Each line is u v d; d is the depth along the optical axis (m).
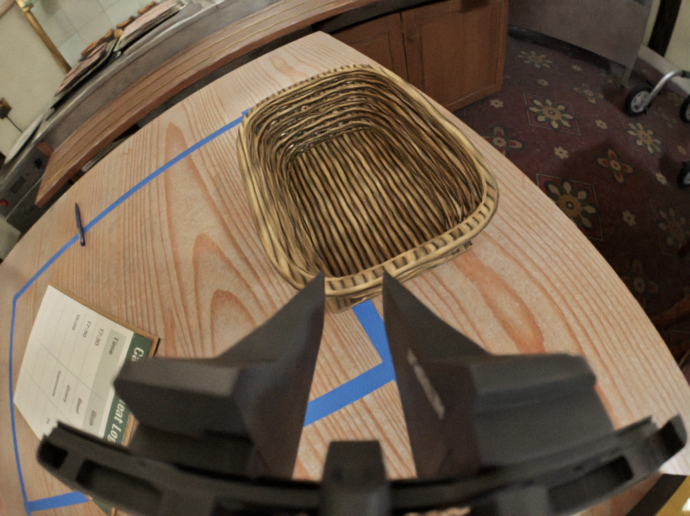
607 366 0.179
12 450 0.234
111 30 0.843
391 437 0.198
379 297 0.250
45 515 0.183
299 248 0.238
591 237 1.025
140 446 0.050
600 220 1.045
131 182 0.412
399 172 0.296
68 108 0.589
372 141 0.324
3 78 0.690
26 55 0.709
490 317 0.222
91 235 0.381
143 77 0.654
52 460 0.050
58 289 0.345
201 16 0.626
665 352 0.164
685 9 0.830
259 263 0.289
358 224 0.278
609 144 1.203
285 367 0.076
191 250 0.316
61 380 0.268
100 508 0.187
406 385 0.092
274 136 0.310
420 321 0.087
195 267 0.304
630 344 0.179
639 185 1.063
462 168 0.222
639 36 1.007
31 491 0.200
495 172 0.282
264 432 0.062
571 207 1.105
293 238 0.243
